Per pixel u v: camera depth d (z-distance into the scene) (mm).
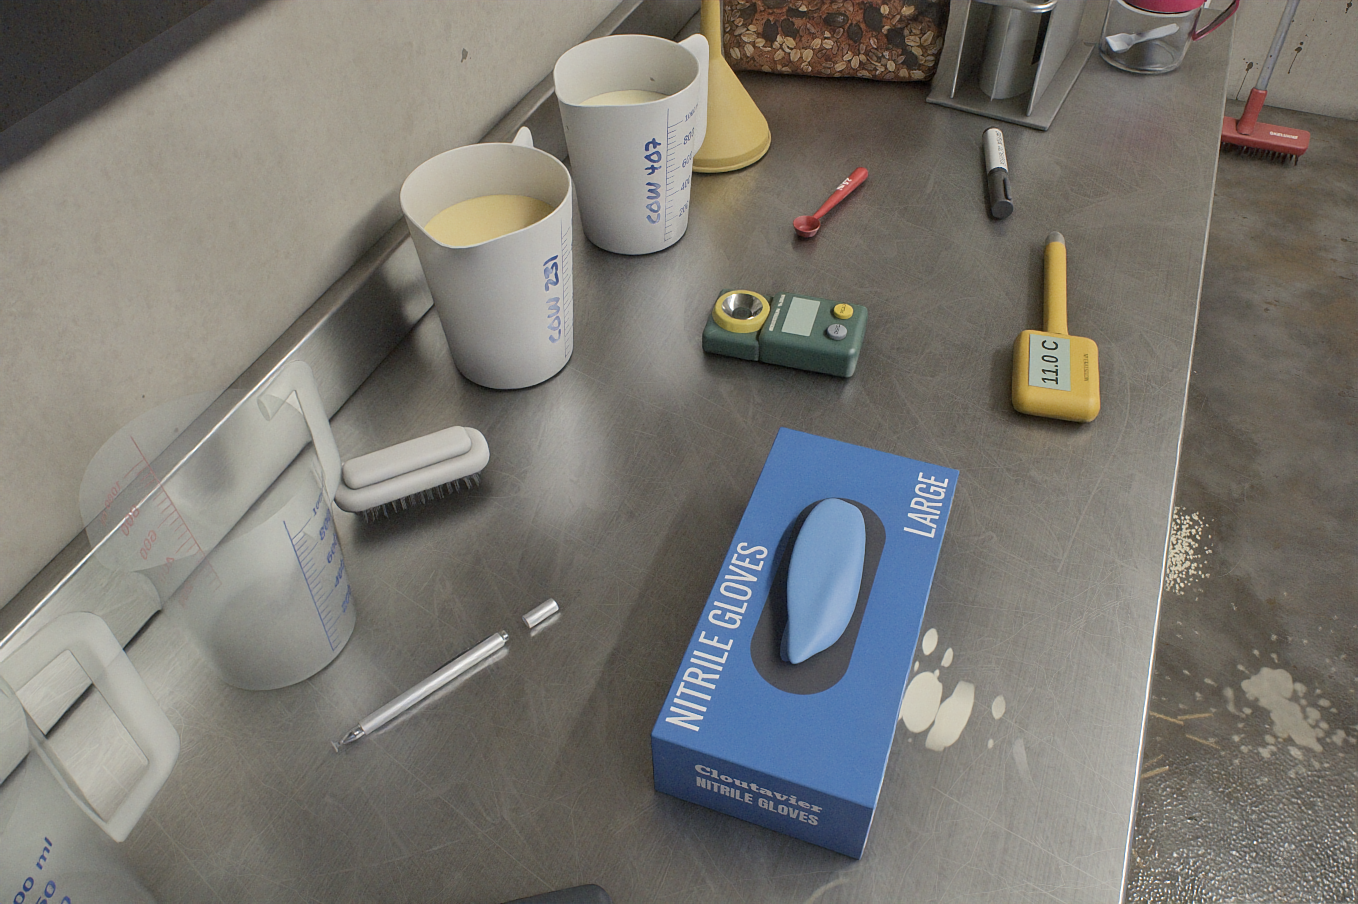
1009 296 898
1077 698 636
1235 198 2574
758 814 572
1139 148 1056
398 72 794
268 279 723
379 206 818
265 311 729
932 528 643
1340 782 1548
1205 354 2188
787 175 1028
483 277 731
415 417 804
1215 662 1687
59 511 612
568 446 782
